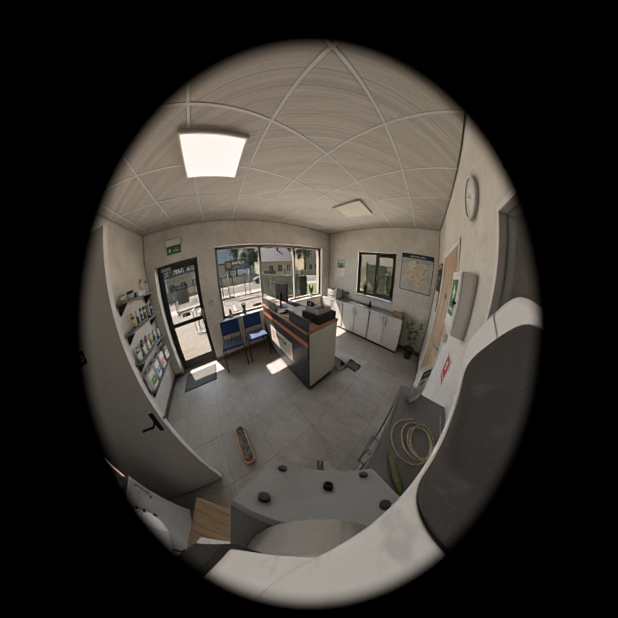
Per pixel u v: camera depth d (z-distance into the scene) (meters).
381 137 0.438
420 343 2.416
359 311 3.324
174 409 1.180
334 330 2.024
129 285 0.575
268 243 2.696
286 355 2.370
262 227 2.474
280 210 2.061
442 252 1.353
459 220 0.496
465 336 0.415
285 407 1.700
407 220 1.762
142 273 0.883
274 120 0.385
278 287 2.566
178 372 1.785
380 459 0.351
